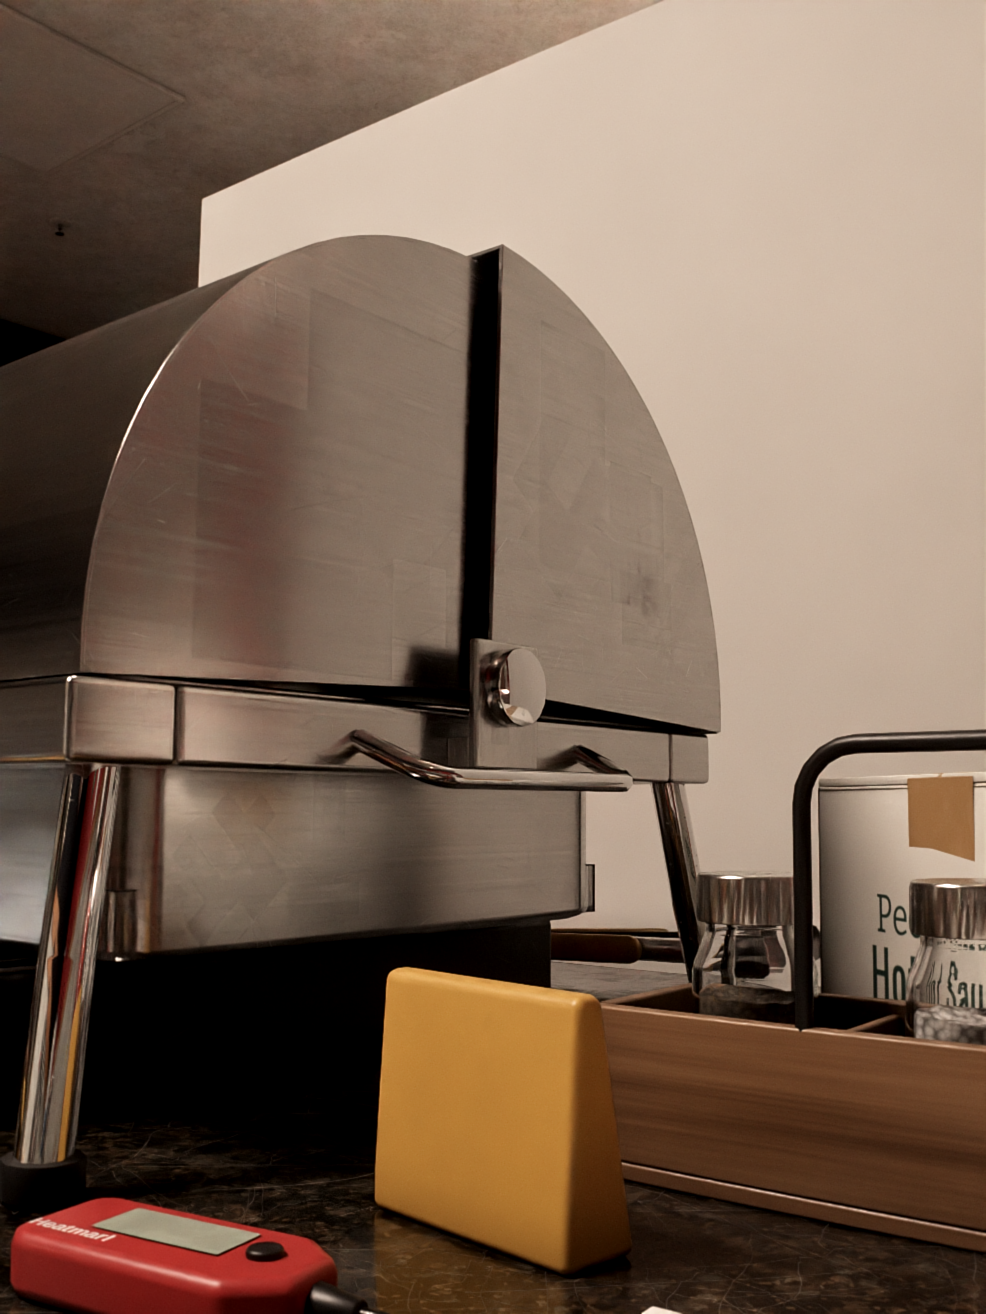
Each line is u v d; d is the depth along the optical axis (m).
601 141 1.163
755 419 1.041
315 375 0.503
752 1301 0.311
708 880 0.427
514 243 1.216
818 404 1.008
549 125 1.203
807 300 1.022
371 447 0.525
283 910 0.521
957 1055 0.351
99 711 0.411
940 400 0.947
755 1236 0.359
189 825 0.487
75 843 0.409
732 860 1.018
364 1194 0.398
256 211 1.459
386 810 0.572
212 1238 0.304
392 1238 0.357
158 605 0.437
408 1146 0.375
